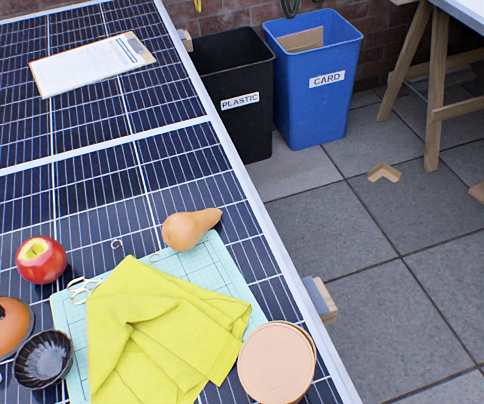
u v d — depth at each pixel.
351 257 1.707
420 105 2.322
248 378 0.529
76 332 0.693
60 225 0.856
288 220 1.857
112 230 0.837
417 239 1.739
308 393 0.606
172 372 0.622
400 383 1.370
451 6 1.362
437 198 1.875
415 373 1.387
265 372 0.530
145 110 1.096
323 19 2.035
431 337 1.463
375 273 1.649
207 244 0.793
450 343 1.443
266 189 1.990
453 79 2.394
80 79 1.217
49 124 1.089
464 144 2.099
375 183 1.962
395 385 1.368
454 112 1.834
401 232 1.768
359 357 1.438
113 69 1.239
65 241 0.827
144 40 1.352
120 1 1.574
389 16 2.173
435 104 1.806
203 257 0.774
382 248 1.724
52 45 1.382
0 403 0.628
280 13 1.988
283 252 0.770
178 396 0.615
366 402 1.341
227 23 1.944
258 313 0.692
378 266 1.669
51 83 1.216
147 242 0.810
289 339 0.543
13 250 0.822
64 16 1.526
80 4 1.586
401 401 1.334
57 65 1.283
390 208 1.858
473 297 1.549
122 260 0.787
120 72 1.226
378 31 2.213
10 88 1.224
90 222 0.855
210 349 0.645
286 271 0.744
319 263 1.700
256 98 1.851
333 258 1.710
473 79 2.430
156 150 0.987
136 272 0.741
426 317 1.513
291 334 0.545
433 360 1.410
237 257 0.772
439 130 1.878
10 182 0.953
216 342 0.649
